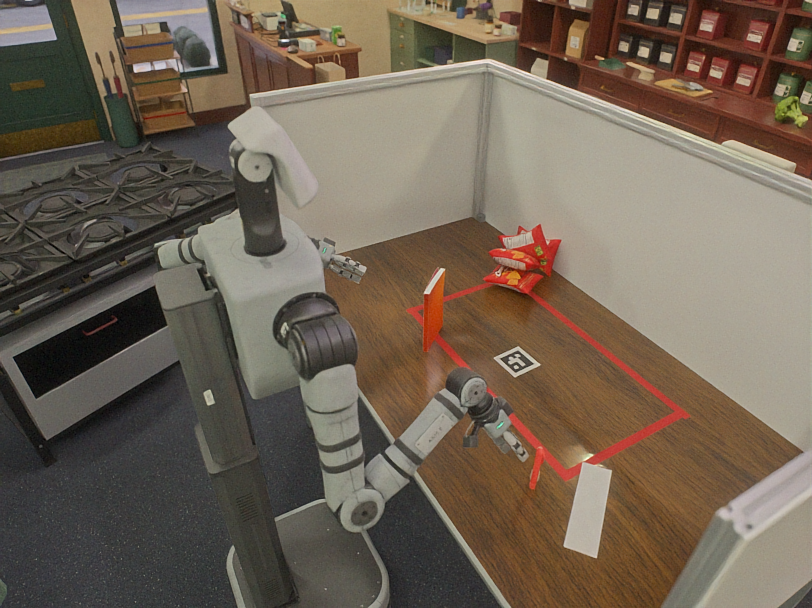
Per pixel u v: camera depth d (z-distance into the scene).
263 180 0.974
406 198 2.146
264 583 1.524
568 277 1.978
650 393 1.545
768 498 0.577
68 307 2.239
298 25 4.787
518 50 4.806
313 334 0.922
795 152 2.989
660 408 1.501
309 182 0.946
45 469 2.327
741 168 1.284
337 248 2.113
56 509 2.177
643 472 1.338
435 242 2.193
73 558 2.017
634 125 1.509
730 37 3.540
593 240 1.816
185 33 5.826
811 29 3.044
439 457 1.376
